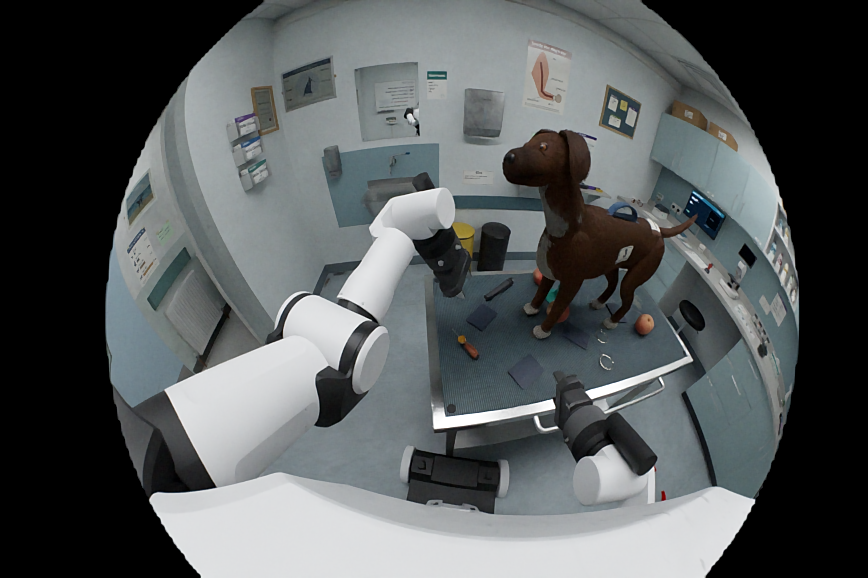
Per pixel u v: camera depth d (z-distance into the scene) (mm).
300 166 1432
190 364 1214
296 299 221
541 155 331
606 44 815
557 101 1295
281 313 209
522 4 685
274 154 1141
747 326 735
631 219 463
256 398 117
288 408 140
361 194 1739
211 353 1496
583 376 629
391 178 1677
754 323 739
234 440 89
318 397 176
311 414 170
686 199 1427
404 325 1833
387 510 60
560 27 801
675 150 1200
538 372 634
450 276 470
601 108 1291
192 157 440
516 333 733
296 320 208
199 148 465
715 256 1212
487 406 573
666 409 1318
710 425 962
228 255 849
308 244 1819
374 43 887
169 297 979
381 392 1453
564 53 976
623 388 600
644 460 183
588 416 310
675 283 1459
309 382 169
